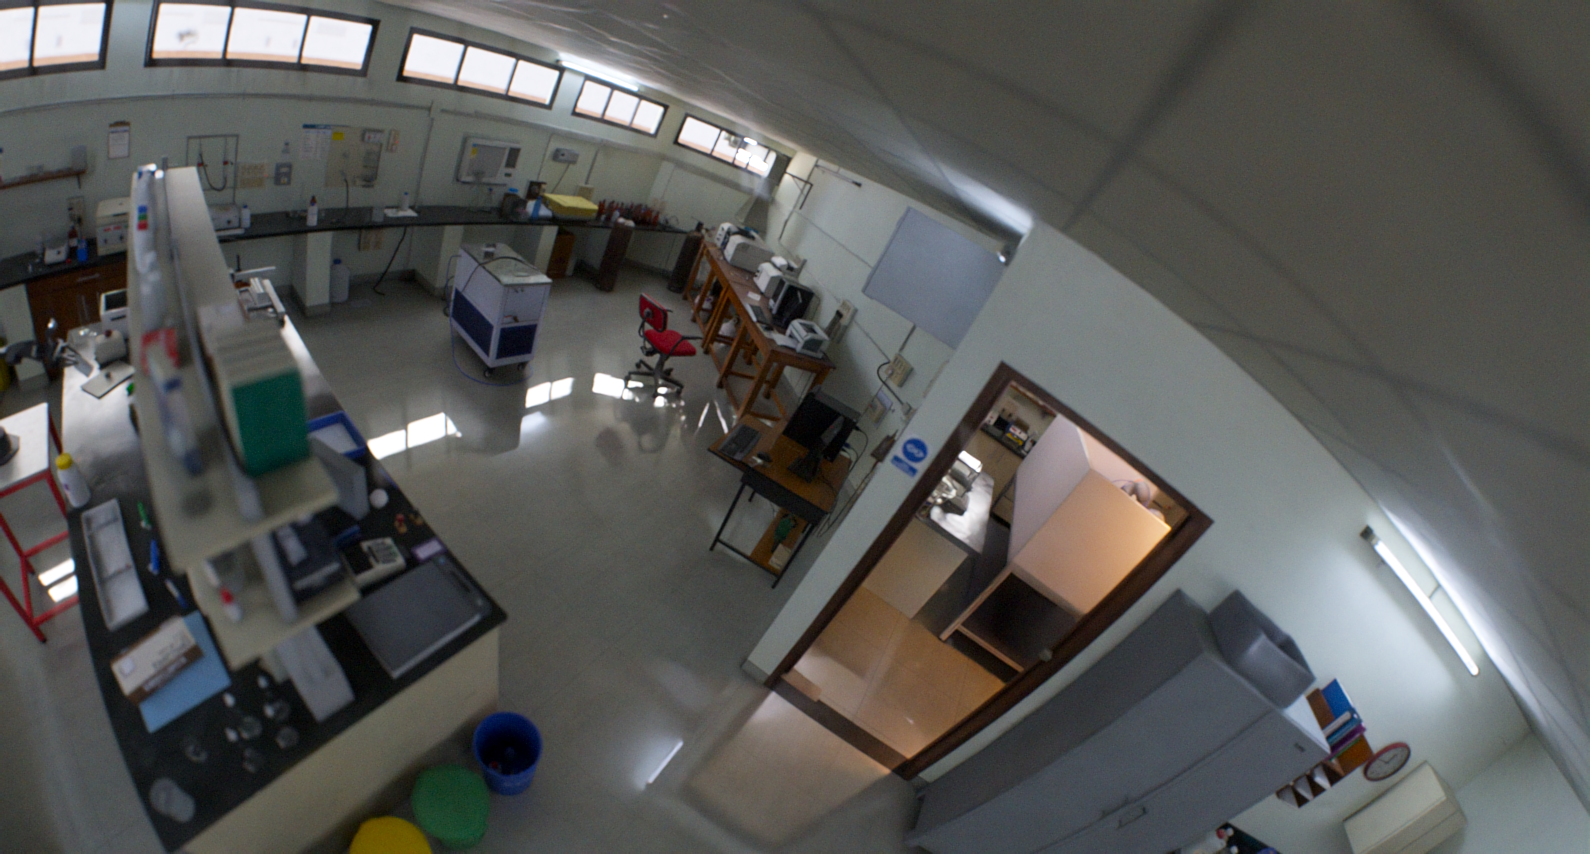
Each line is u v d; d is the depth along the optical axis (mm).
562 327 4679
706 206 6870
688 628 2692
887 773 2451
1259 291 596
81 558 537
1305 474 1270
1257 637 1208
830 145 3040
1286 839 1601
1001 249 1555
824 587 2225
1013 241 2738
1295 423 1247
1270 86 206
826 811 2131
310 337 2766
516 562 2460
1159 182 521
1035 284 1500
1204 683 1266
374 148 2913
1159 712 1359
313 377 1592
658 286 6828
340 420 1520
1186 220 575
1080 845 1667
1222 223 486
